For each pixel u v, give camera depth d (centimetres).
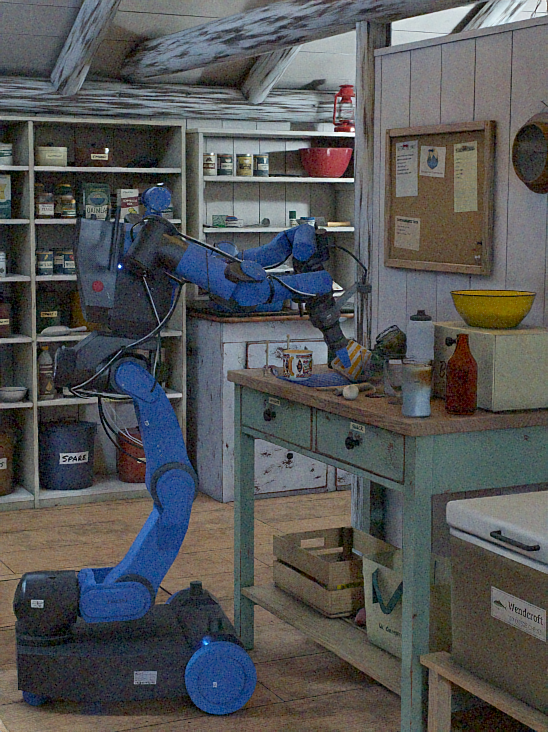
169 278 373.1
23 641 379.3
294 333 641.1
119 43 621.4
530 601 289.5
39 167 604.6
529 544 288.5
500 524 298.2
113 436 671.6
